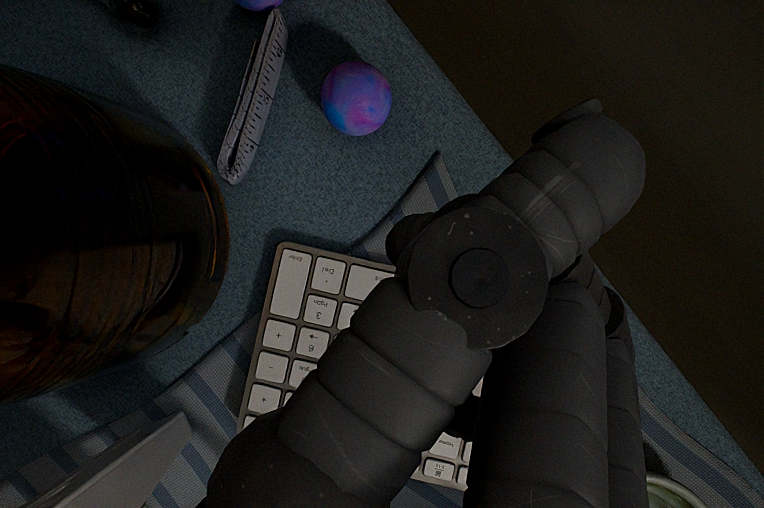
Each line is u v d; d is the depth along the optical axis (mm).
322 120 256
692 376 458
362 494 51
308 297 254
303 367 255
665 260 326
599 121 58
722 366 372
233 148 244
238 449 54
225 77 256
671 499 254
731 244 243
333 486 50
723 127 190
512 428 57
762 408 362
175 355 271
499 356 66
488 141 255
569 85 272
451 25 361
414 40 253
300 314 259
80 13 256
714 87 180
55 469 278
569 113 59
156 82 257
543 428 56
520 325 53
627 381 79
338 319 254
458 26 351
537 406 58
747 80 165
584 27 223
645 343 261
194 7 253
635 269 388
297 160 259
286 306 254
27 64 259
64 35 257
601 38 217
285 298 254
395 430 51
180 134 259
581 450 54
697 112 197
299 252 253
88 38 257
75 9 256
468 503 56
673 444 264
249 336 267
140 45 256
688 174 233
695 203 246
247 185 261
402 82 253
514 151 444
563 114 59
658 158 246
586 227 56
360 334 54
